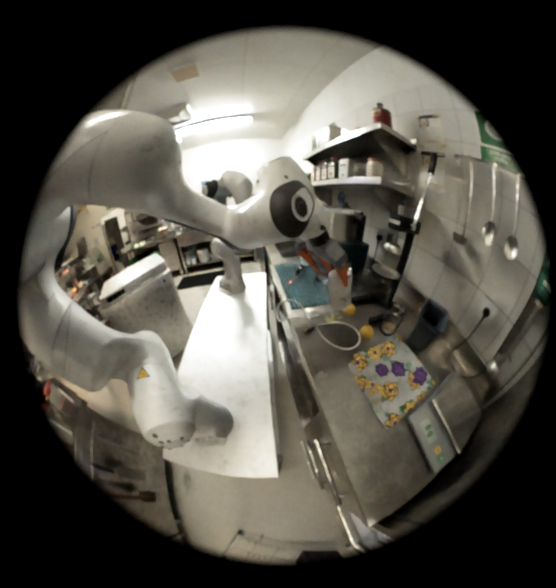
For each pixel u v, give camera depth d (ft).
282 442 2.604
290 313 2.111
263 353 2.077
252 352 2.086
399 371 1.233
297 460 2.193
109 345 0.348
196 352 2.015
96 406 1.540
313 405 1.950
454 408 0.538
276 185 0.634
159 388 0.487
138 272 2.988
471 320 0.994
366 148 1.814
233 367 1.871
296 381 3.500
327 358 1.522
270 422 1.304
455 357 1.158
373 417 0.938
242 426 1.242
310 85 1.684
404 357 1.341
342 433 0.875
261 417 1.348
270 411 1.412
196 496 0.933
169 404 0.457
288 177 0.675
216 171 7.787
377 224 2.719
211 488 1.286
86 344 0.221
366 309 2.141
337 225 2.405
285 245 4.955
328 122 2.715
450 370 1.044
